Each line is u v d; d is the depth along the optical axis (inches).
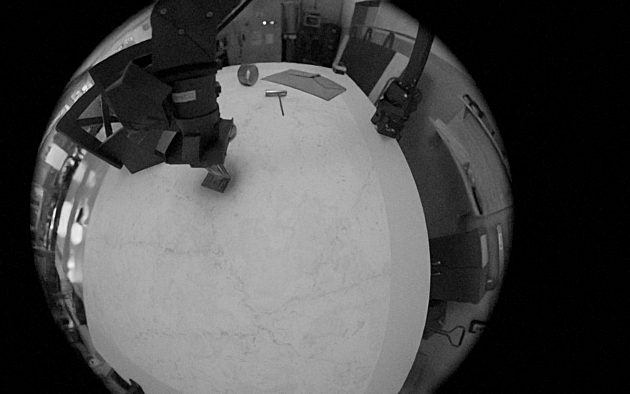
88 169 17.66
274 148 11.65
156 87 2.38
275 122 12.92
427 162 31.10
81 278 8.77
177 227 9.60
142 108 2.75
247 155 11.48
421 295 6.89
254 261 8.77
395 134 11.89
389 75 23.03
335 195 10.08
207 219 9.74
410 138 37.58
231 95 15.72
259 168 10.98
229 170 11.03
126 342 5.54
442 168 24.32
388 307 7.07
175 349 6.29
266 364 6.26
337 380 5.23
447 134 15.66
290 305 7.78
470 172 11.19
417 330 5.69
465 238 11.89
